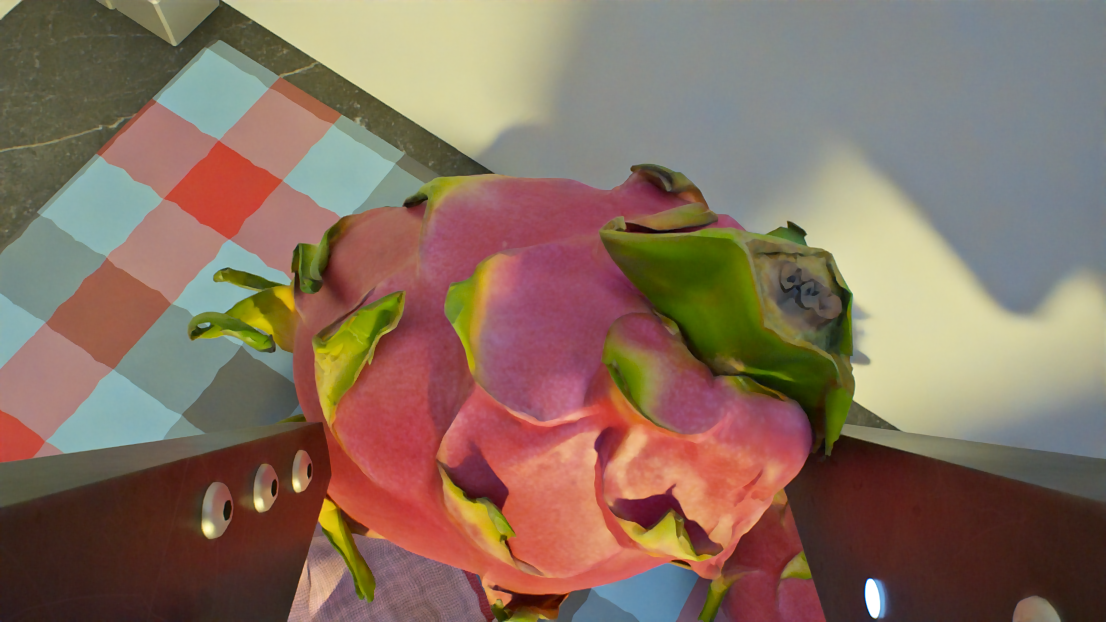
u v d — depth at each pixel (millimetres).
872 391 400
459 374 113
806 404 101
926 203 277
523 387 105
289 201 415
